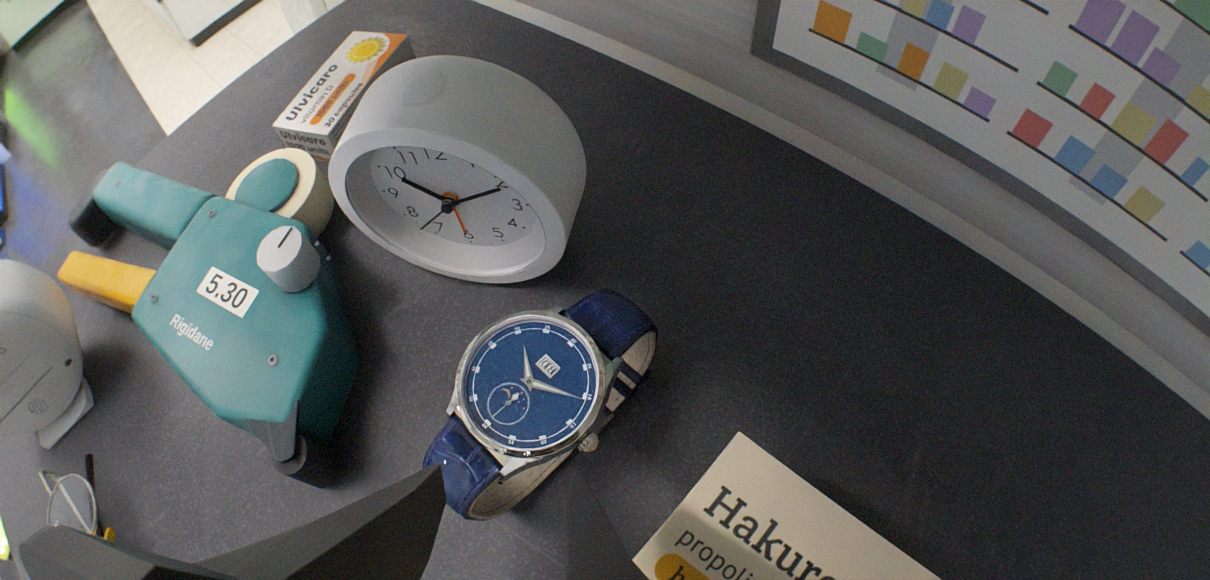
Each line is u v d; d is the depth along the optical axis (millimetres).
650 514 180
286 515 179
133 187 236
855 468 183
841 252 232
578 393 145
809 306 219
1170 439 168
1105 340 199
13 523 163
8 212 1573
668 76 295
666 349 213
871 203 246
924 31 177
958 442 184
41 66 2292
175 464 188
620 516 180
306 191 229
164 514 176
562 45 317
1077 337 201
